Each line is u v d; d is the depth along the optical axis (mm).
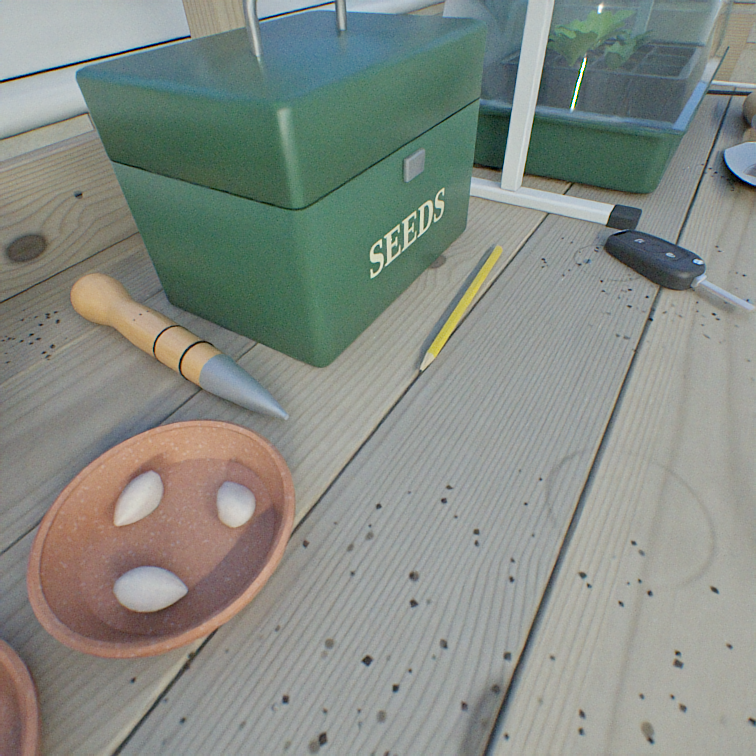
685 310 330
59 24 407
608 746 162
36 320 348
